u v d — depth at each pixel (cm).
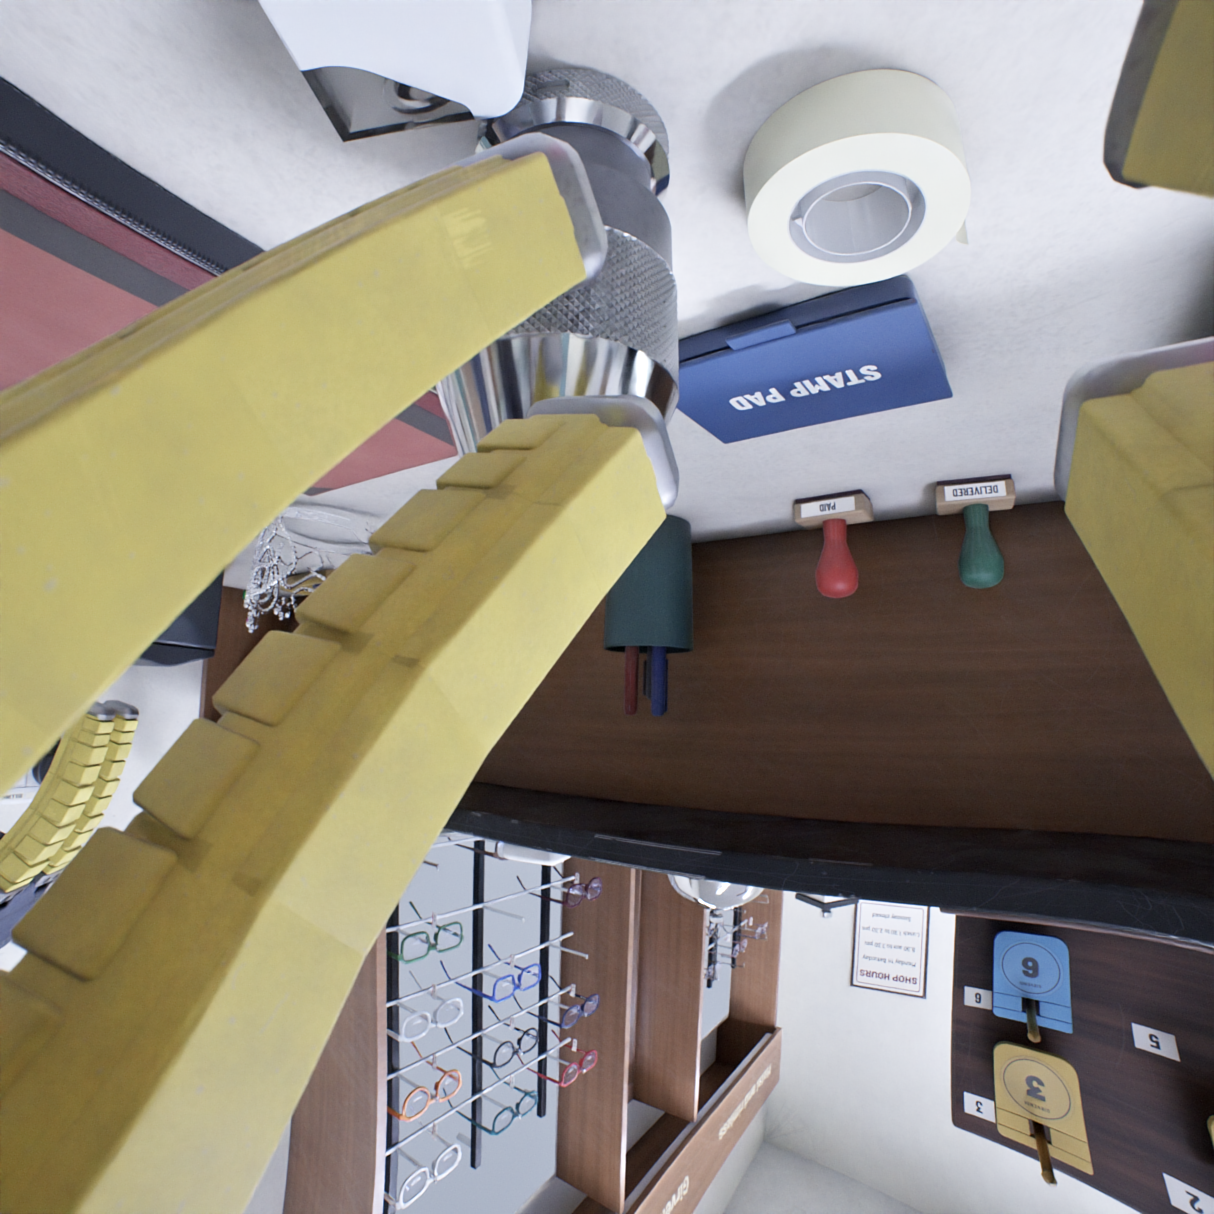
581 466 6.7
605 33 11.6
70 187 13.7
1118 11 11.0
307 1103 87.4
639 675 55.5
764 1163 247.2
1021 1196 208.6
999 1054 32.4
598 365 11.3
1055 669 37.4
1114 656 35.5
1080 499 5.2
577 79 12.4
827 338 20.6
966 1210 216.5
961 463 33.9
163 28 11.6
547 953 131.3
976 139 13.5
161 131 13.8
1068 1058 32.0
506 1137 122.1
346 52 9.7
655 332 12.1
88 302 17.8
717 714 50.8
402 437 29.5
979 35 11.3
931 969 238.4
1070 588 37.6
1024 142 13.5
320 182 15.6
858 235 15.7
